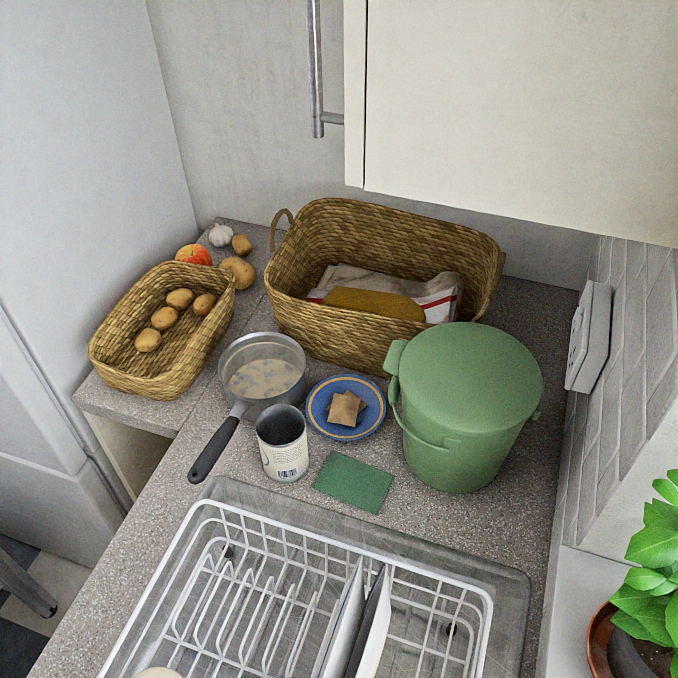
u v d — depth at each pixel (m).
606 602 0.649
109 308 1.185
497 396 0.799
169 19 1.115
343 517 0.903
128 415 1.043
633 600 0.483
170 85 1.218
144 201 1.212
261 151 1.260
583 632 0.650
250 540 0.889
